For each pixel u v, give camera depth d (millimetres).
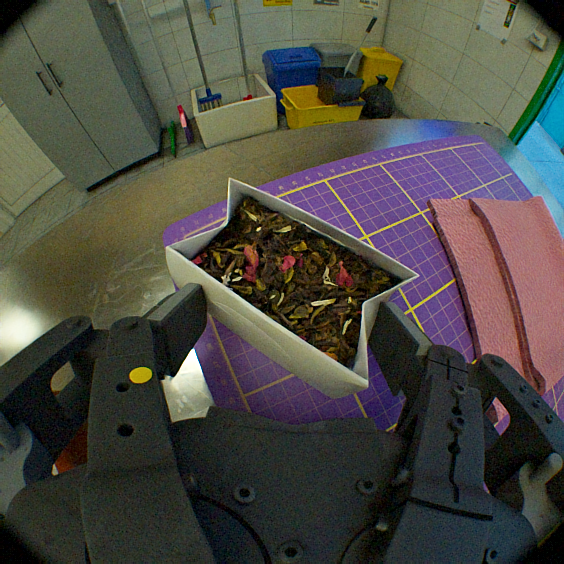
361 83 957
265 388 107
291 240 117
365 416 99
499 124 717
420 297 118
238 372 110
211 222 141
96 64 558
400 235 133
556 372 69
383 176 150
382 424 97
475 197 144
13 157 898
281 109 1381
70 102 649
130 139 1068
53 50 334
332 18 930
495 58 466
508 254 111
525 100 468
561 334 85
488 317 104
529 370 83
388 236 133
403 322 75
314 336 100
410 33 848
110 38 517
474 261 117
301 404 103
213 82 1268
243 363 111
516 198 145
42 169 1207
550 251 108
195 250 107
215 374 110
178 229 141
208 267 109
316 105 1283
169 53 932
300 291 101
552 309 94
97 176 1169
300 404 103
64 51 382
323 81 1027
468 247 121
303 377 96
